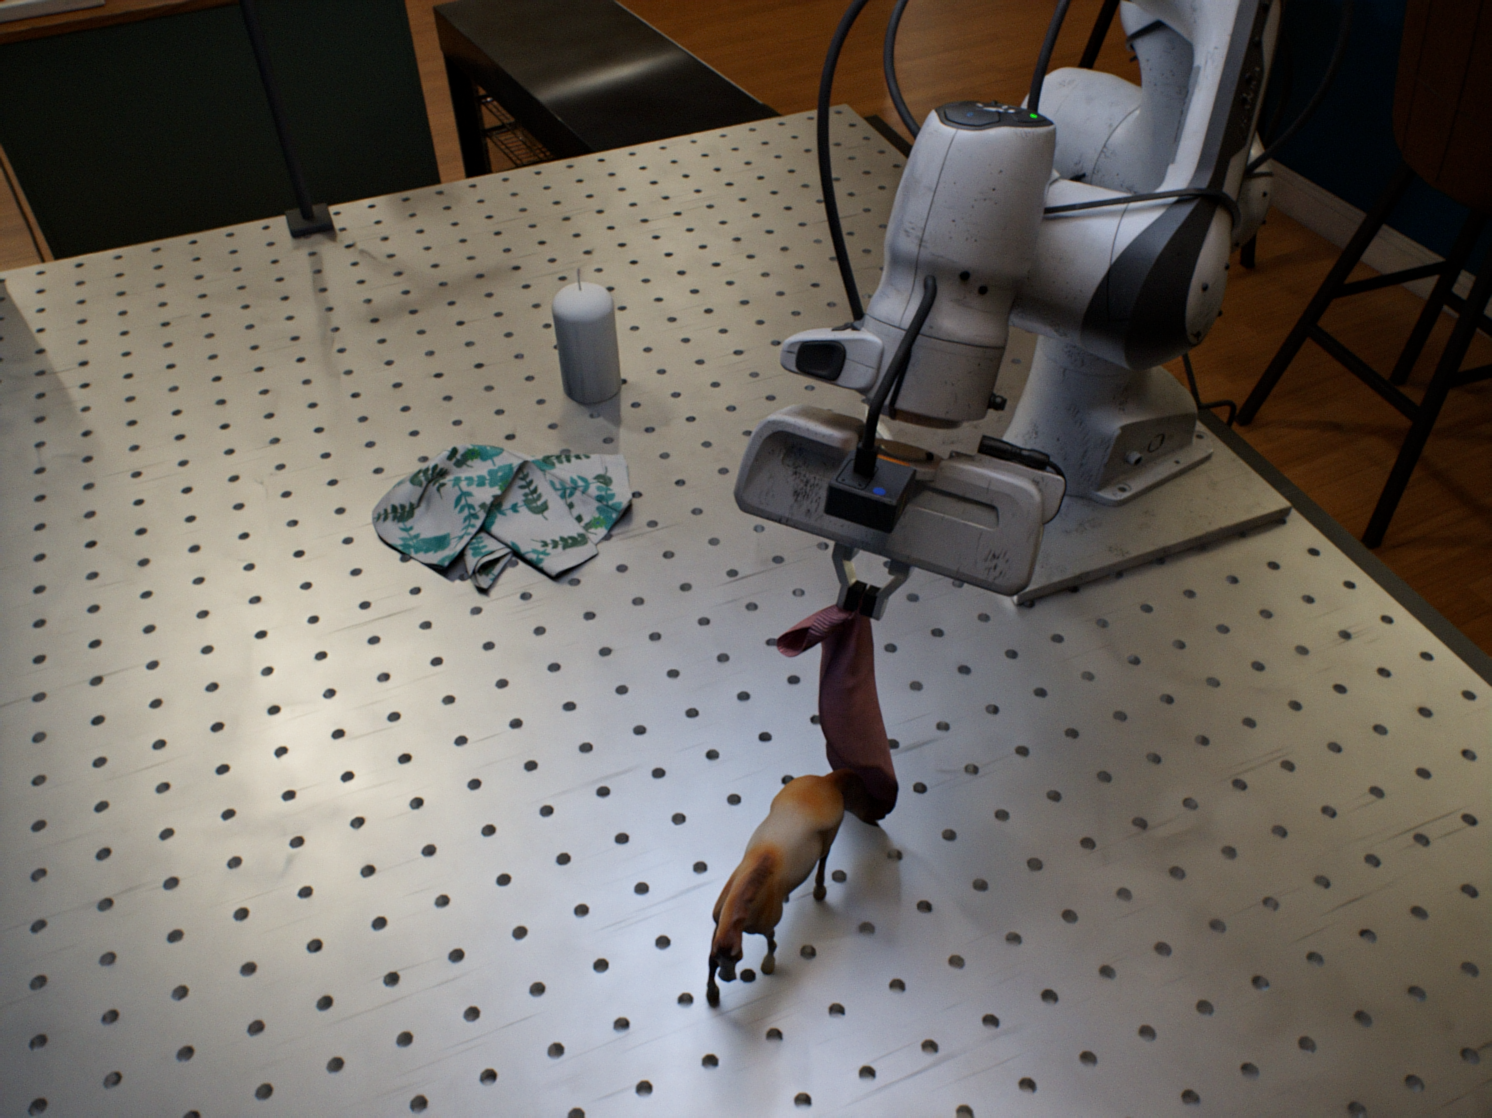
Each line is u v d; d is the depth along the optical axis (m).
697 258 1.642
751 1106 0.844
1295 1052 0.863
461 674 1.128
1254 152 0.985
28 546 1.264
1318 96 0.873
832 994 0.901
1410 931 0.927
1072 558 1.198
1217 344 2.713
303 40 2.383
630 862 0.983
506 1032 0.885
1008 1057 0.865
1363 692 1.092
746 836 0.998
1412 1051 0.862
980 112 0.683
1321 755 1.044
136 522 1.287
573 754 1.061
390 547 1.252
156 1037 0.888
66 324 1.559
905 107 0.819
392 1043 0.881
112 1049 0.882
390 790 1.038
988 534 0.752
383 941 0.938
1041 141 0.680
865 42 3.943
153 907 0.963
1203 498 1.257
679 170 1.821
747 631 1.159
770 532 1.256
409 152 2.617
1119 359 0.741
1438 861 0.969
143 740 1.081
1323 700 1.086
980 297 0.702
